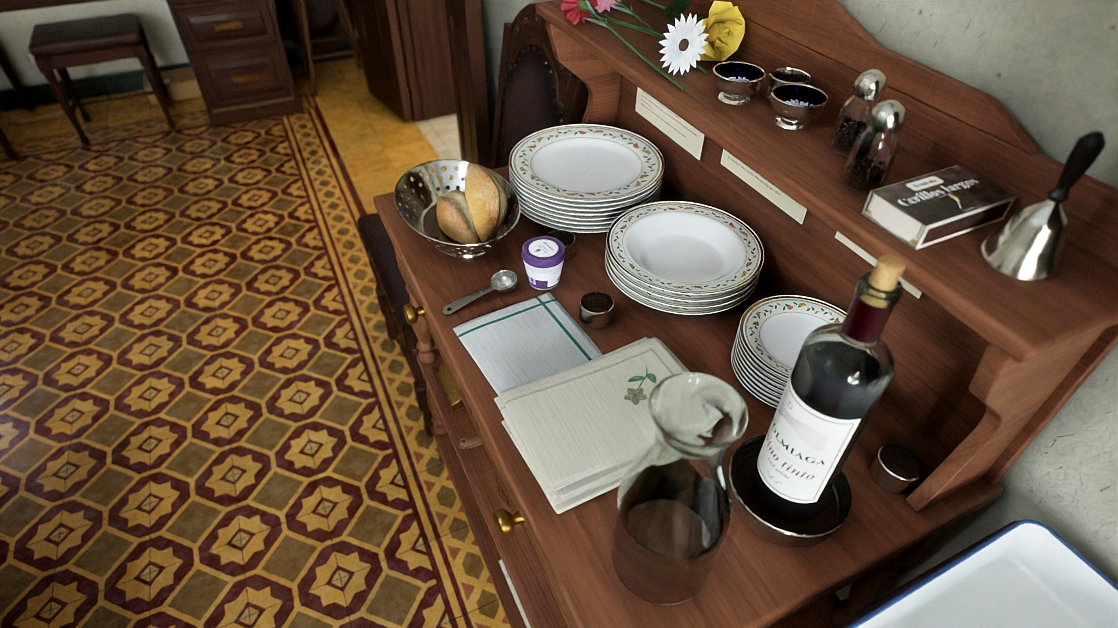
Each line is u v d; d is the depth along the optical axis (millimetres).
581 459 668
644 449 682
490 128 2078
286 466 1652
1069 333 470
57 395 1825
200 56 2865
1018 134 575
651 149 1106
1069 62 551
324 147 2931
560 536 657
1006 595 632
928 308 710
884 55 670
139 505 1566
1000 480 729
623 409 718
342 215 2517
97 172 2753
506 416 717
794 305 826
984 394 530
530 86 1426
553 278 934
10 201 2578
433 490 1602
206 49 2858
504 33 1533
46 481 1616
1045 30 560
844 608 959
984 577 645
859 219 578
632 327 891
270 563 1459
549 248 924
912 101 656
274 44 2963
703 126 730
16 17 3002
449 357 851
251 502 1574
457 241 1010
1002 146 587
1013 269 515
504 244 1034
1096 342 562
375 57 3120
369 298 2147
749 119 729
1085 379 587
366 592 1411
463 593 1410
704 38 809
